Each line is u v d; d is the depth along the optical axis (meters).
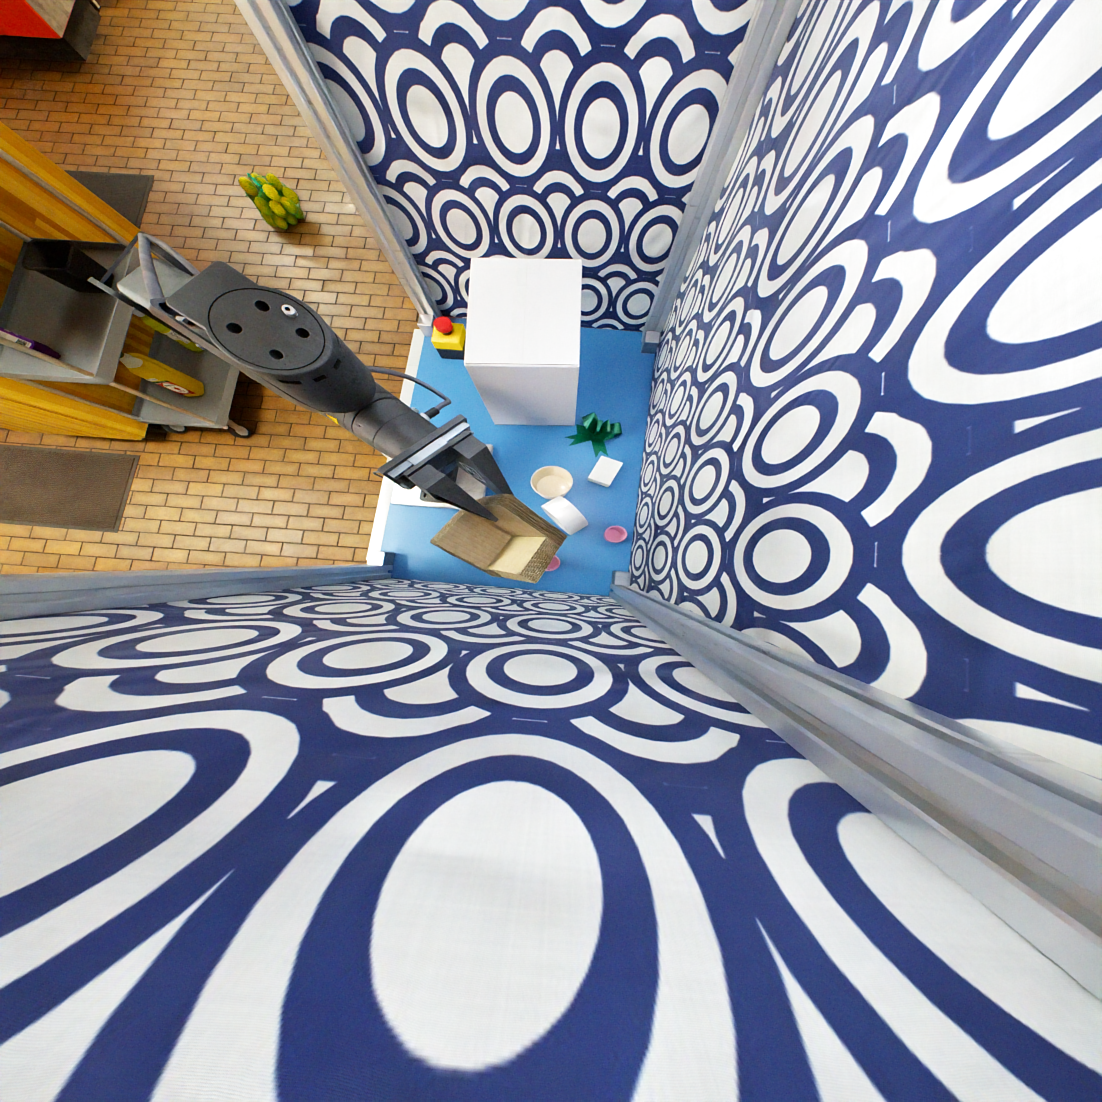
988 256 0.109
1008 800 0.065
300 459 1.515
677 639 0.252
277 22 0.295
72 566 1.463
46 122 1.714
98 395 1.273
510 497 0.293
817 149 0.214
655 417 0.587
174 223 1.649
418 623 0.272
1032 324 0.096
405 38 0.314
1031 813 0.062
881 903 0.066
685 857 0.072
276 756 0.094
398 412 0.232
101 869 0.060
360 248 1.633
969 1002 0.051
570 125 0.367
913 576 0.118
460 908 0.058
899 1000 0.050
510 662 0.193
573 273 0.469
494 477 0.274
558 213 0.462
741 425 0.264
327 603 0.325
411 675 0.161
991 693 0.093
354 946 0.052
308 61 0.329
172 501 1.494
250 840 0.068
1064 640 0.081
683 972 0.052
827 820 0.087
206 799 0.077
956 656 0.103
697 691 0.172
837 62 0.207
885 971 0.054
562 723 0.127
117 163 1.687
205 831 0.069
